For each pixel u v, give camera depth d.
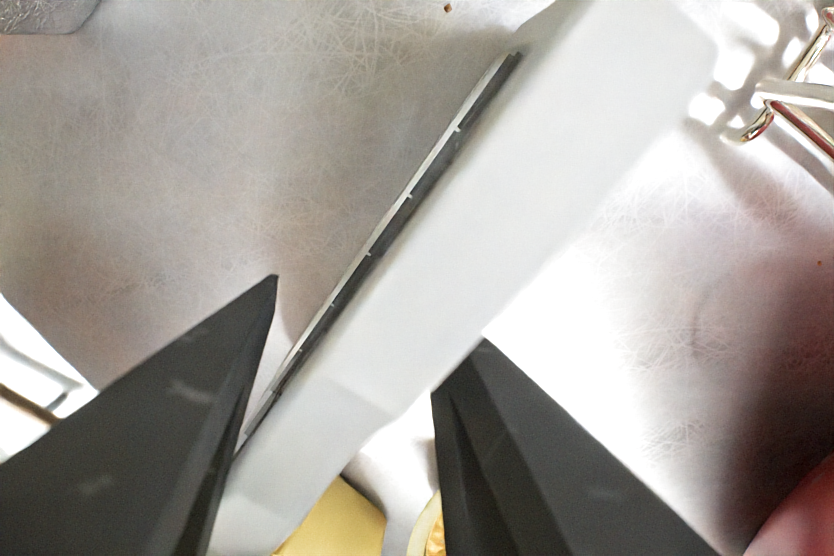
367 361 0.057
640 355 0.159
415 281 0.052
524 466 0.056
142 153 0.158
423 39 0.131
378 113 0.141
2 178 0.172
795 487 0.156
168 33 0.141
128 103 0.152
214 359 0.061
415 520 0.209
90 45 0.146
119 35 0.143
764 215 0.134
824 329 0.145
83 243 0.177
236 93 0.145
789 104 0.106
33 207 0.175
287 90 0.143
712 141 0.129
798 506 0.138
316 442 0.070
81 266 0.182
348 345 0.057
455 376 0.079
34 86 0.154
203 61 0.143
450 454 0.077
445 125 0.140
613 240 0.145
